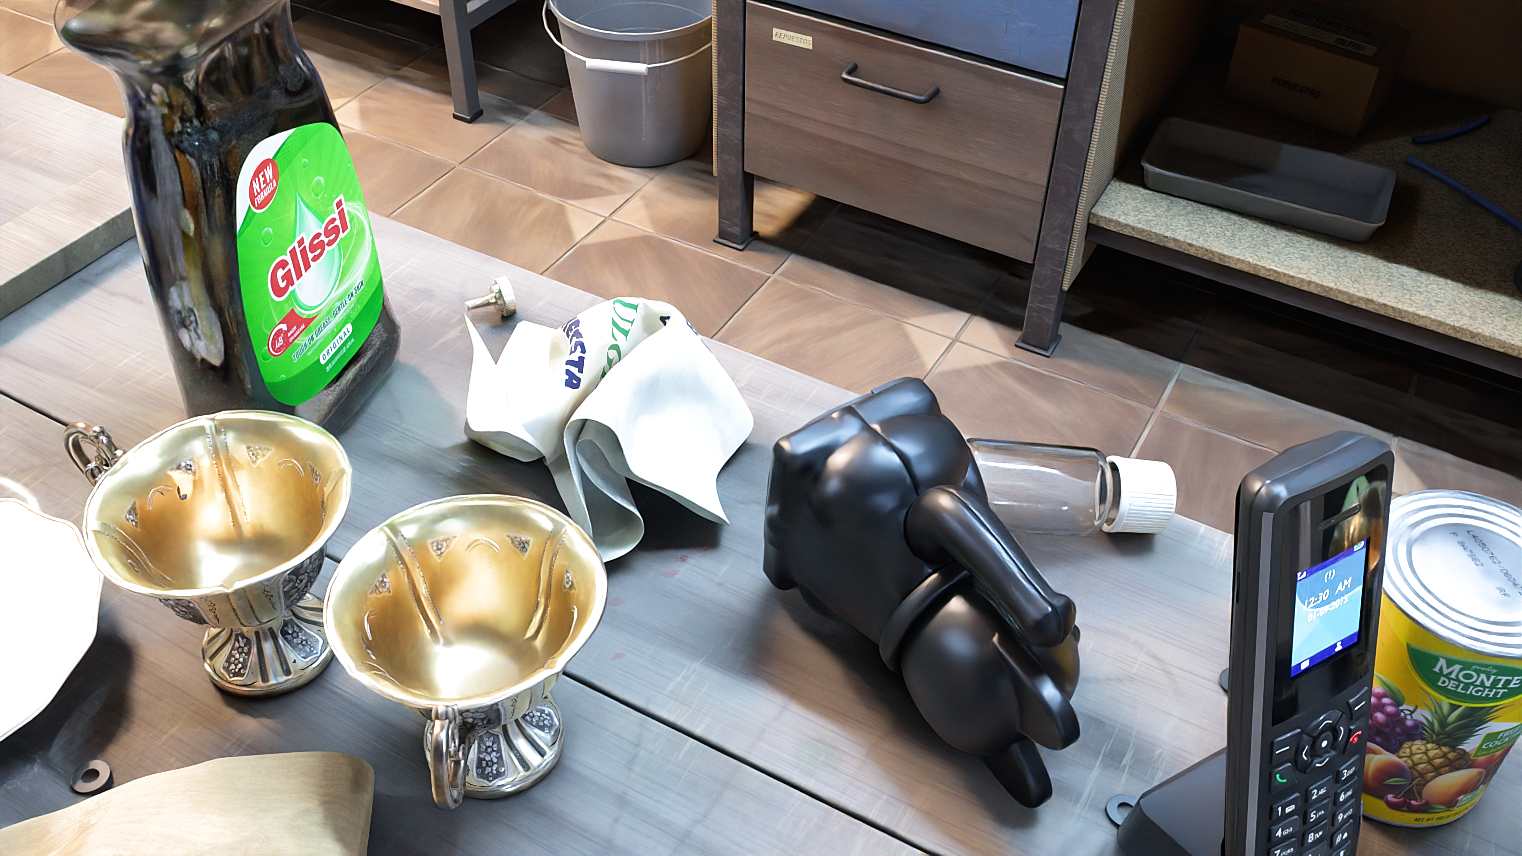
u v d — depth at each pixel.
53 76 2.418
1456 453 1.781
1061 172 1.726
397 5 2.639
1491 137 1.943
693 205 2.159
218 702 0.542
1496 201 1.821
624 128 2.177
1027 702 0.475
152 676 0.550
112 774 0.517
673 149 2.223
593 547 0.488
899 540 0.506
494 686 0.505
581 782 0.520
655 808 0.512
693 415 0.622
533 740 0.518
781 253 2.070
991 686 0.481
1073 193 1.735
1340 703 0.432
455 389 0.681
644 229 2.111
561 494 0.621
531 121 2.334
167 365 0.690
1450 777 0.489
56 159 0.826
